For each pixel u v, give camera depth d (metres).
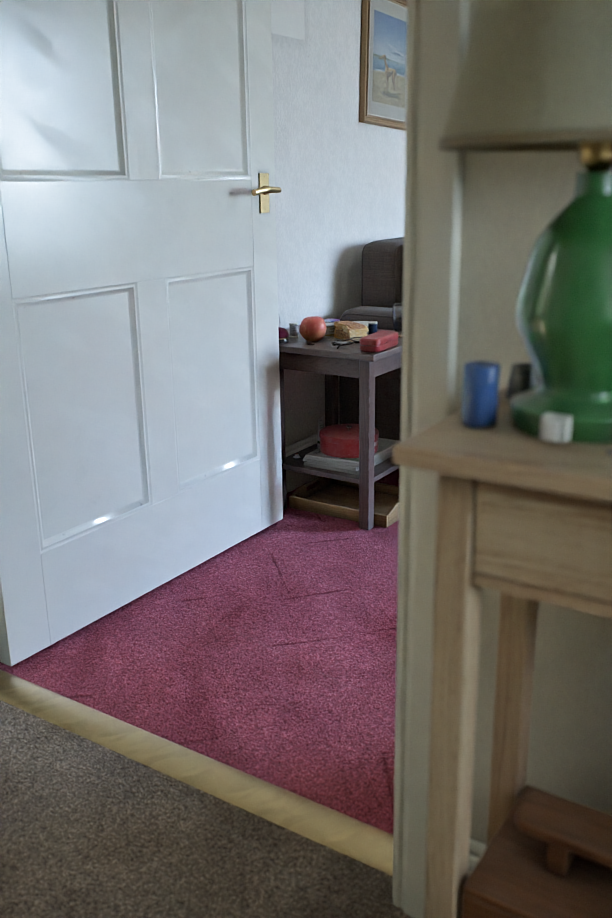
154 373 2.197
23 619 1.963
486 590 1.103
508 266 0.983
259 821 1.488
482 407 0.816
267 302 2.547
